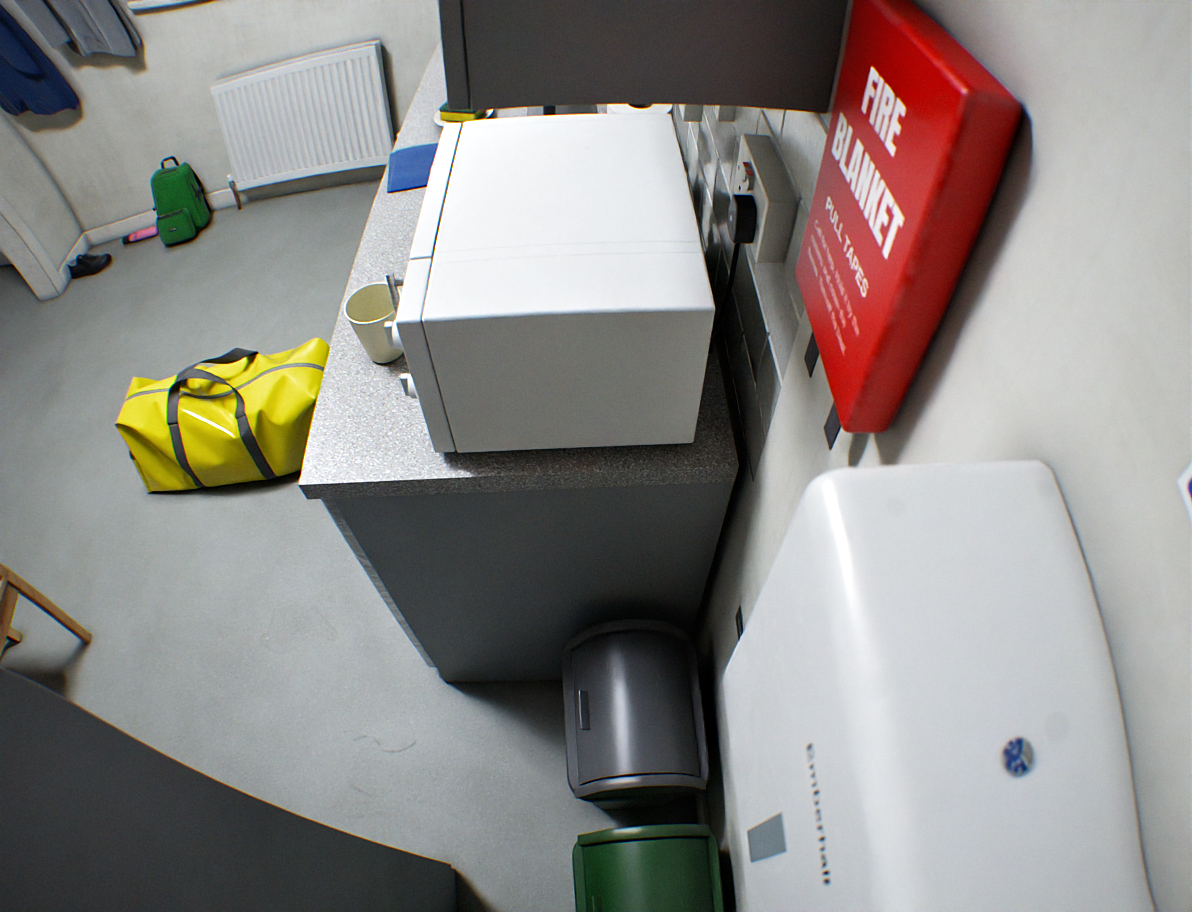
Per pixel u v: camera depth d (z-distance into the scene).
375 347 1.042
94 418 2.118
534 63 0.499
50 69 1.941
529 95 0.525
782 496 0.853
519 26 0.467
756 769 0.430
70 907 0.294
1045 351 0.321
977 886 0.214
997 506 0.307
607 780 1.167
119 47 1.887
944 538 0.297
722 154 1.066
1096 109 0.232
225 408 1.832
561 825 1.548
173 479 1.915
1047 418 0.325
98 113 2.160
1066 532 0.301
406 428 1.017
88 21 1.813
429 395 0.875
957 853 0.223
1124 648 0.258
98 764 0.344
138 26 1.915
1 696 0.270
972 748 0.246
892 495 0.308
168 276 2.544
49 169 2.312
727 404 1.065
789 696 0.354
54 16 1.778
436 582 1.243
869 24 0.375
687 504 1.083
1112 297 0.258
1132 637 0.252
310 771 1.563
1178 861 0.193
